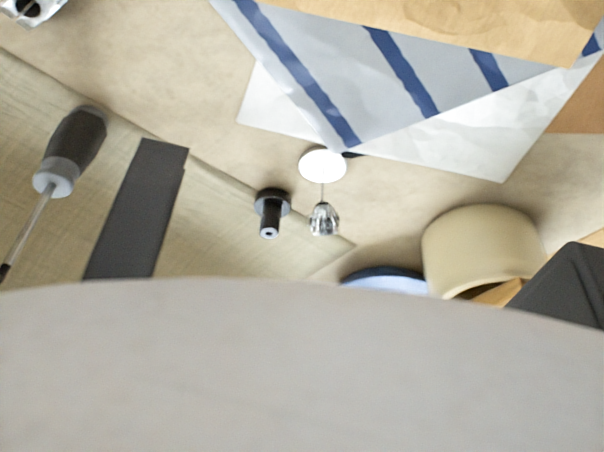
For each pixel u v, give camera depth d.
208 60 0.492
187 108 0.523
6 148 0.549
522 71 0.484
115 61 0.494
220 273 0.642
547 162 0.552
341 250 0.632
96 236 0.595
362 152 0.544
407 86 0.496
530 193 0.577
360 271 0.645
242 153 0.553
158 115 0.528
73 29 0.477
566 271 0.066
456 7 0.450
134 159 0.055
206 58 0.491
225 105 0.520
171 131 0.539
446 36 0.465
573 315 0.062
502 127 0.523
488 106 0.508
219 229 0.615
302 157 0.547
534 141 0.534
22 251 0.562
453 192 0.578
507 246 0.537
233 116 0.527
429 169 0.560
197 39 0.480
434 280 0.552
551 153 0.545
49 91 0.513
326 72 0.491
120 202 0.051
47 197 0.440
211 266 0.637
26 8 0.466
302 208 0.596
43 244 0.575
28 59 0.495
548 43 0.467
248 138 0.542
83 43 0.484
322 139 0.534
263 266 0.648
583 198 0.579
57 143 0.472
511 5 0.448
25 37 0.482
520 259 0.527
